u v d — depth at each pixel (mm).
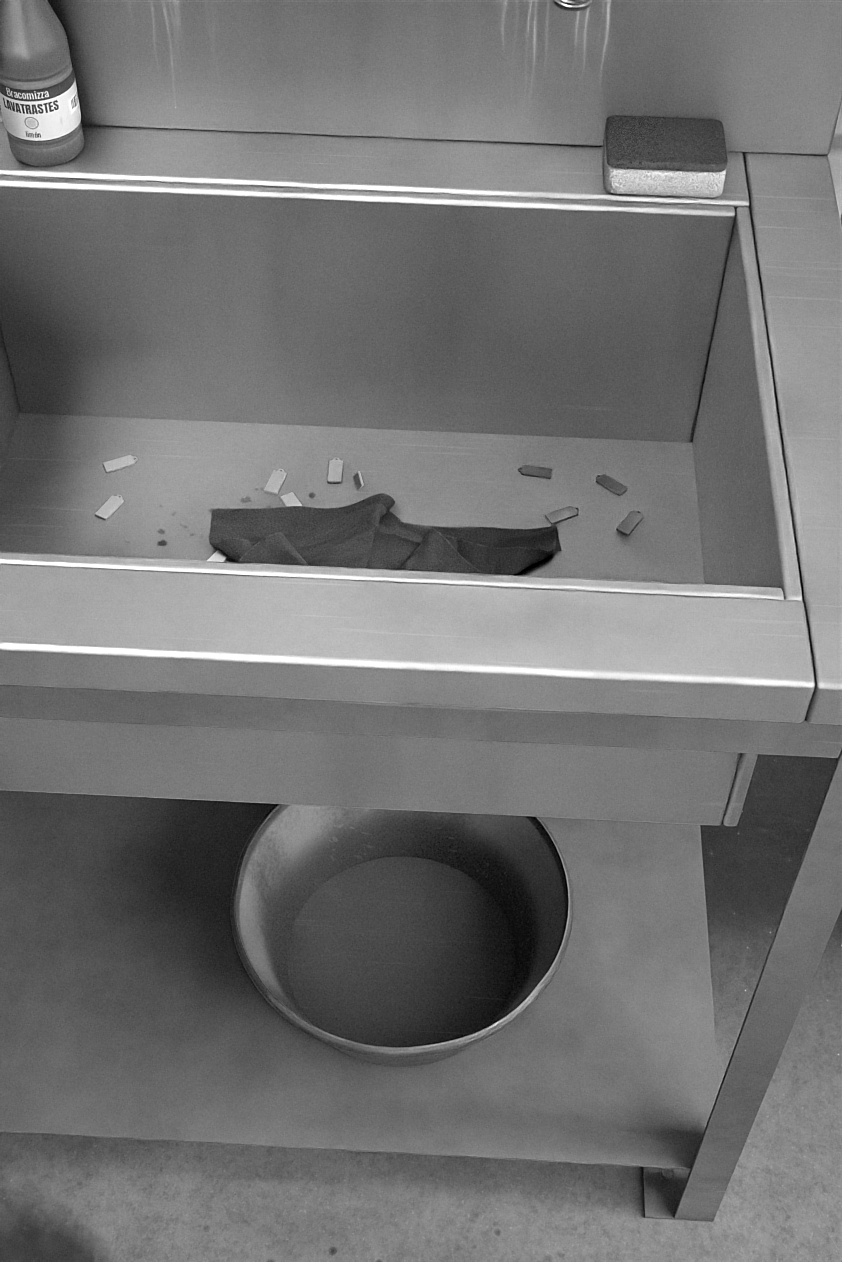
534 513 1410
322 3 1250
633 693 986
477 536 1383
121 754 1182
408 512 1409
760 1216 1648
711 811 1200
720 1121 1459
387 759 1170
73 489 1421
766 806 1973
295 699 1015
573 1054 1631
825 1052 1765
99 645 983
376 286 1354
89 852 1776
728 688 977
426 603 1009
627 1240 1630
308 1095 1598
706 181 1278
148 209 1307
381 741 1154
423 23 1258
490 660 980
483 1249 1622
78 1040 1632
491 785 1189
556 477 1440
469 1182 1666
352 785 1198
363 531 1353
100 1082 1604
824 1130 1708
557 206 1287
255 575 1023
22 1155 1677
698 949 1710
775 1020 1307
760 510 1120
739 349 1239
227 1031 1641
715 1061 1628
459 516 1407
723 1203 1656
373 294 1361
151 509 1406
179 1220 1636
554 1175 1672
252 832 1644
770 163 1324
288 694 1003
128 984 1673
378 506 1378
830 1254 1624
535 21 1253
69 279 1365
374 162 1317
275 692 1002
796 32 1249
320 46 1278
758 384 1153
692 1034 1647
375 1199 1653
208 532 1390
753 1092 1410
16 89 1249
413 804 1213
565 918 1596
